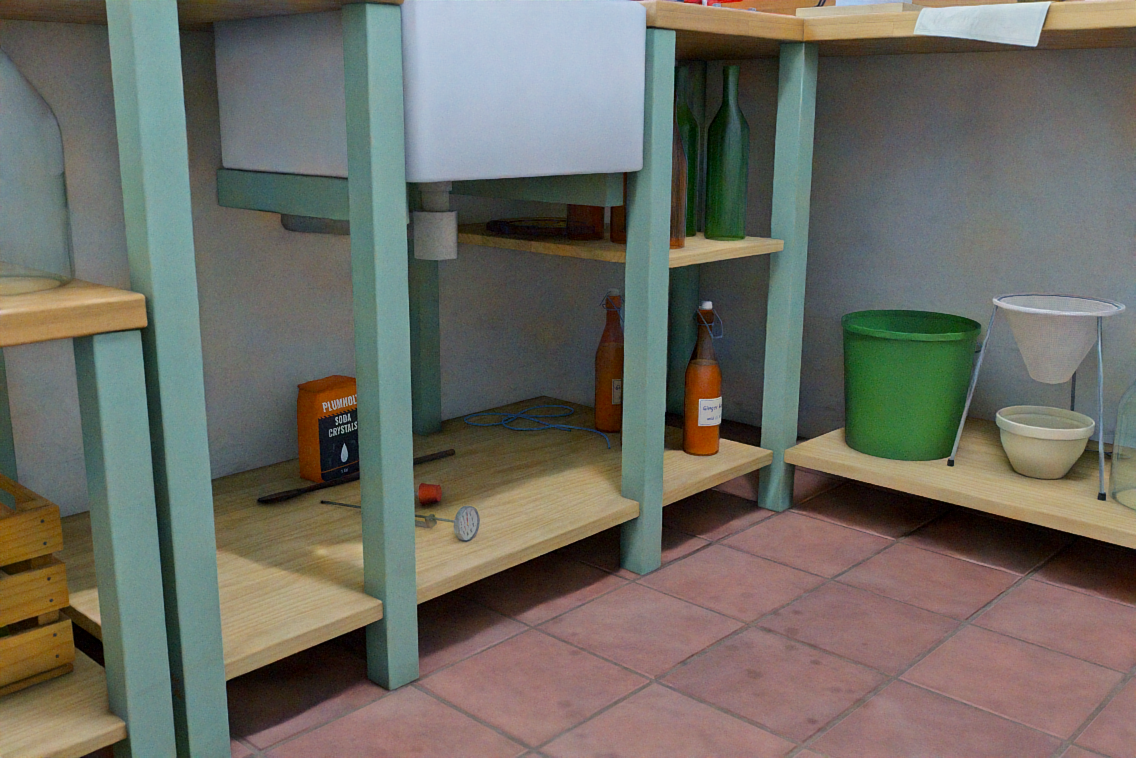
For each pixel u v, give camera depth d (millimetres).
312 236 1979
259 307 1924
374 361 1362
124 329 1110
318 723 1385
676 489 1878
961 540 1992
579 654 1564
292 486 1872
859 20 1831
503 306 2354
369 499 1418
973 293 2290
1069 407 2196
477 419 2286
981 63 2202
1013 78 2165
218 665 1259
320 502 1797
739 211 2646
